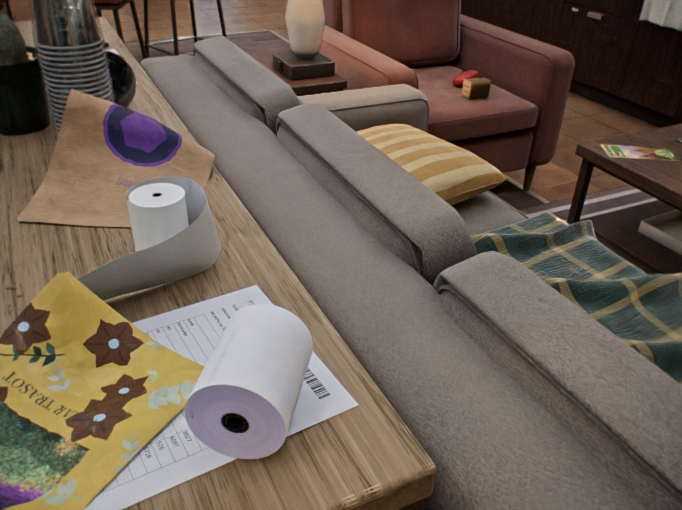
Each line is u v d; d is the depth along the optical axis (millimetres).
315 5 1929
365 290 673
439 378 561
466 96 2337
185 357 470
